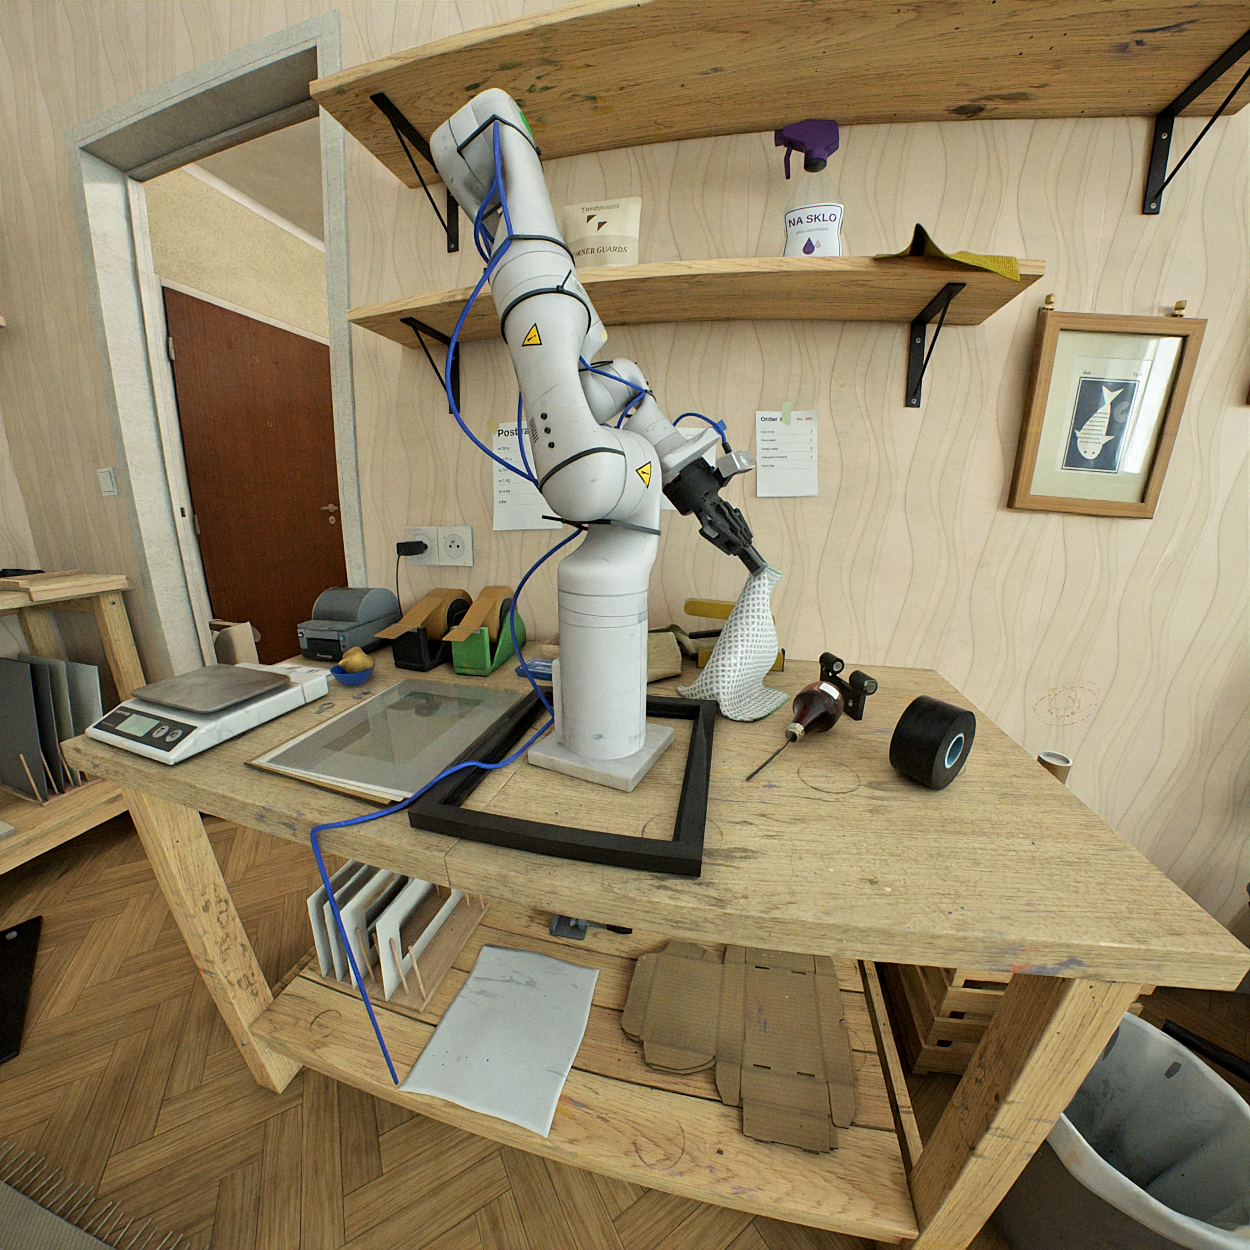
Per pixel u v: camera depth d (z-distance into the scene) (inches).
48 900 39.87
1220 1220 15.83
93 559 49.18
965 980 28.79
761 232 27.23
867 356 28.02
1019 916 11.37
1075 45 17.87
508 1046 25.88
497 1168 24.63
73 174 35.57
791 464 30.82
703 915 12.49
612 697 18.43
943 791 17.51
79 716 48.69
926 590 31.08
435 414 35.07
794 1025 27.08
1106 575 28.03
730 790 18.16
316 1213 21.69
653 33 19.27
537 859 14.18
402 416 35.67
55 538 50.07
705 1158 20.54
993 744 21.12
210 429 72.41
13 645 50.12
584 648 17.95
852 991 29.75
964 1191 15.78
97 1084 26.06
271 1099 26.89
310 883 46.66
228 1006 24.77
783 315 27.65
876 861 13.93
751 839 15.26
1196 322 21.96
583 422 15.42
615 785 18.14
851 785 18.25
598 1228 22.11
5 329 43.18
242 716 20.38
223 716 19.61
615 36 19.44
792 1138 20.98
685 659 33.93
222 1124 25.11
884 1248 20.07
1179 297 22.99
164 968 34.94
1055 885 12.33
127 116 32.92
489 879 13.84
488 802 17.02
